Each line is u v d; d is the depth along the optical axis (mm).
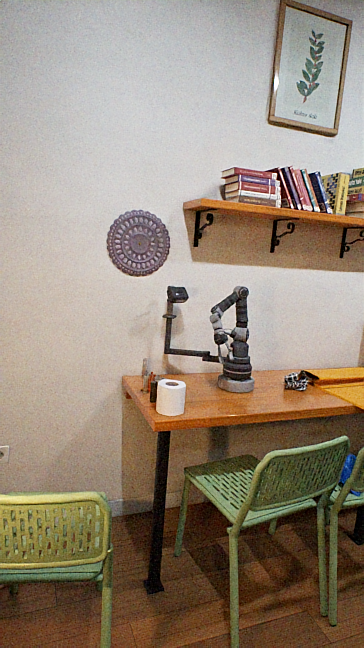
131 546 1917
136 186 1849
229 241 2057
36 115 1659
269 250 2146
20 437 1883
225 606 1628
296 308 2274
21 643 1419
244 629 1534
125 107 1769
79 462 2006
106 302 1902
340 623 1589
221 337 1750
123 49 1723
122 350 1973
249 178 1818
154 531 1630
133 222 1865
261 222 2099
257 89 1957
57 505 995
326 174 2177
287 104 2013
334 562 1572
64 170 1733
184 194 1932
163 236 1924
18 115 1637
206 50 1841
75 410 1949
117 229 1845
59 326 1849
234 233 2058
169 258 1966
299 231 2186
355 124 2180
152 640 1464
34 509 988
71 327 1868
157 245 1919
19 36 1588
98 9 1663
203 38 1827
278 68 1949
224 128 1938
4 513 987
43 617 1523
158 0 1734
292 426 2423
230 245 2063
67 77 1671
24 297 1774
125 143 1797
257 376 2146
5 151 1645
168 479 2199
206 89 1874
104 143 1768
